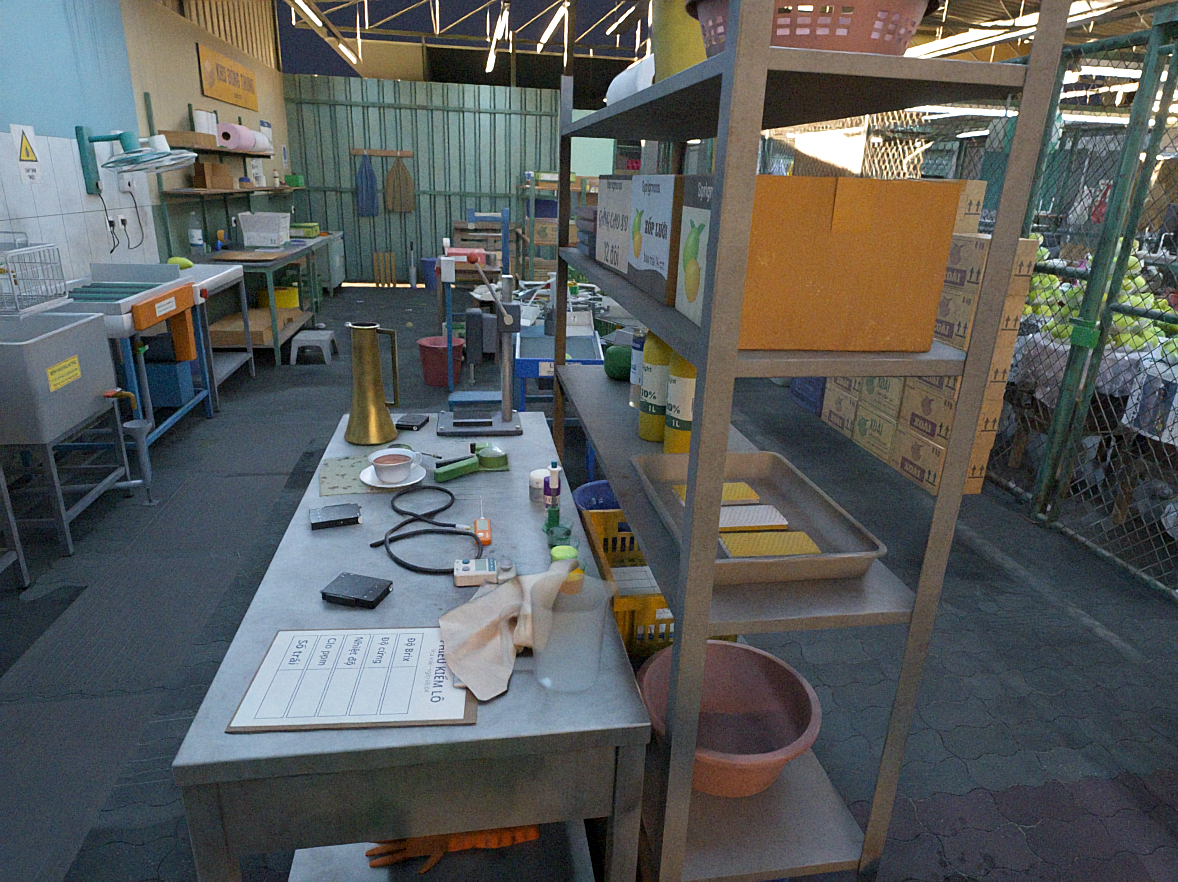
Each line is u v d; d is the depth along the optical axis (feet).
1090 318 10.378
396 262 33.128
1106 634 8.733
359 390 6.325
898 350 2.970
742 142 2.474
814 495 4.120
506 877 4.680
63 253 13.260
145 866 5.381
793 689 4.453
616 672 3.562
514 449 6.425
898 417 13.589
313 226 27.954
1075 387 10.722
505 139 32.203
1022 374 13.032
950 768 6.600
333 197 31.816
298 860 4.739
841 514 3.838
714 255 2.613
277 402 16.137
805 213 2.739
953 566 10.186
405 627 3.829
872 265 2.830
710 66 2.651
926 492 12.671
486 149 32.181
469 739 3.107
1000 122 12.271
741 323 2.856
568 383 6.698
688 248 3.517
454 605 4.063
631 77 5.412
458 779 3.204
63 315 10.308
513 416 7.140
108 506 10.966
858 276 2.837
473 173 32.419
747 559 3.325
